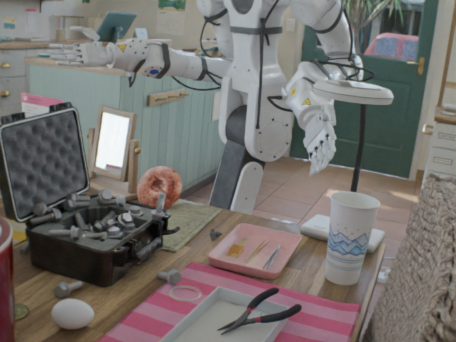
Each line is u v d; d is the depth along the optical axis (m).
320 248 1.114
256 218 1.250
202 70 1.758
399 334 0.612
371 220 0.925
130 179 1.274
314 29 1.463
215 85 3.668
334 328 0.810
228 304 0.847
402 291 0.713
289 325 0.809
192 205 1.281
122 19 2.676
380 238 1.143
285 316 0.768
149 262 0.974
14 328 0.602
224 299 0.858
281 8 1.524
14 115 0.898
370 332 0.860
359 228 0.919
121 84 2.594
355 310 0.863
